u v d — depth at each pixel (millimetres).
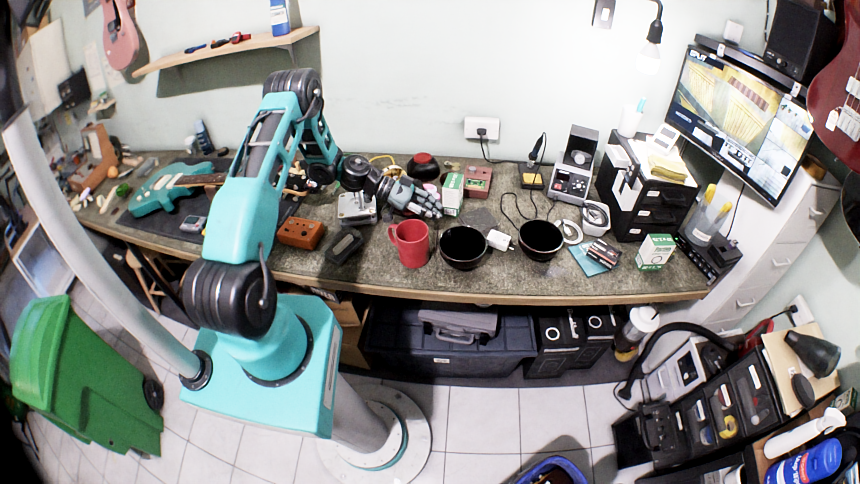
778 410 455
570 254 849
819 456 215
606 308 1150
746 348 837
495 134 1105
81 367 395
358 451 826
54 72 588
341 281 735
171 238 749
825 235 657
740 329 992
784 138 618
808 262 725
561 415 1149
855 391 329
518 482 553
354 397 667
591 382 1265
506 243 830
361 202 845
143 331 271
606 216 894
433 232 887
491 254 836
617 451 980
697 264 809
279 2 715
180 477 588
